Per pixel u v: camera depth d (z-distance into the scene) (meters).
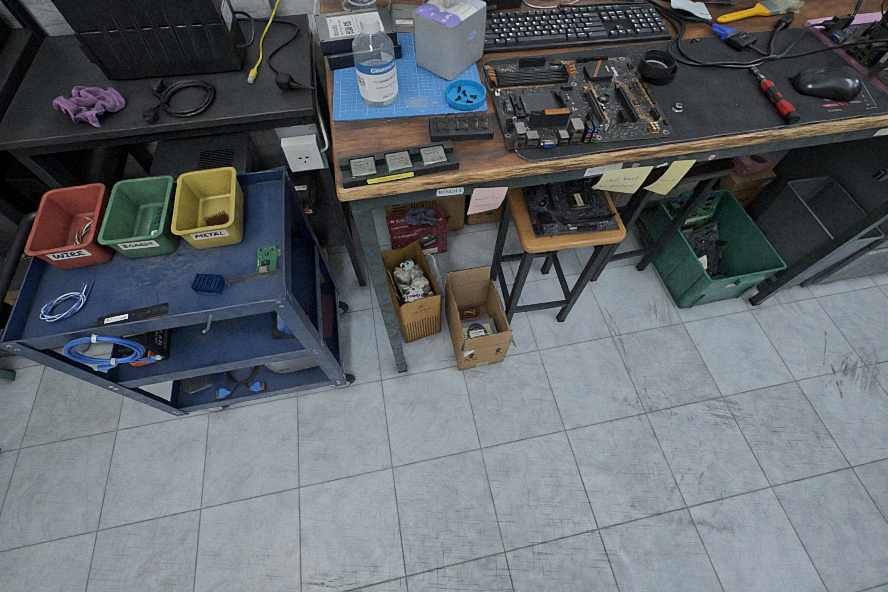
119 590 1.134
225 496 1.255
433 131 0.689
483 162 0.671
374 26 0.630
